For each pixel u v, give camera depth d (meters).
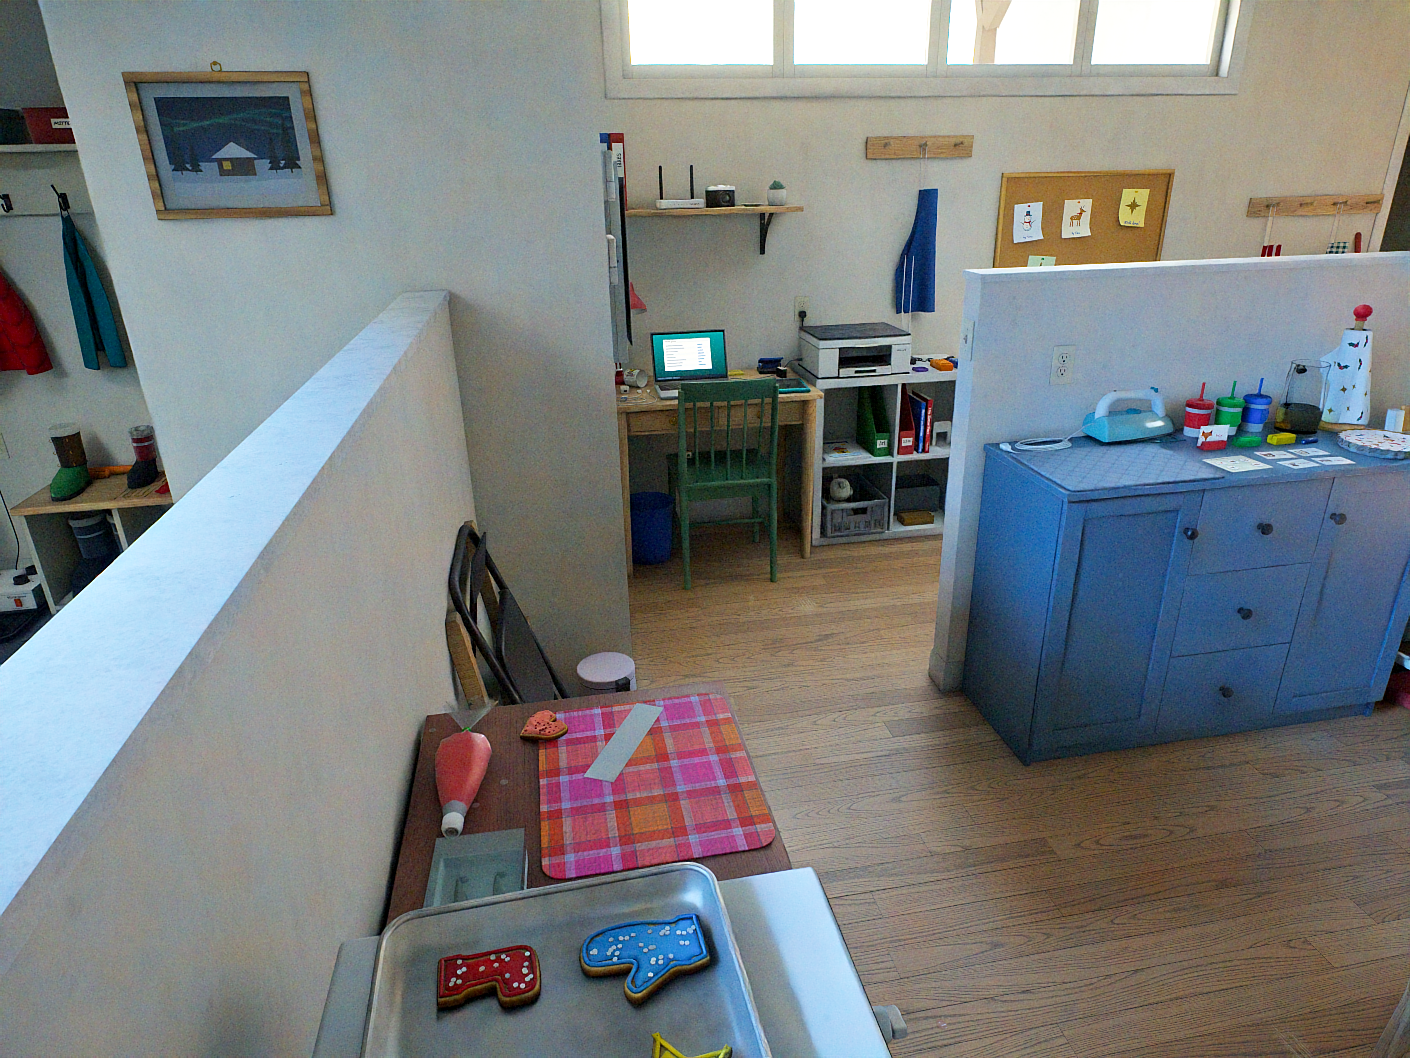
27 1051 0.386
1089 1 3.901
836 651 3.196
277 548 0.758
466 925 0.633
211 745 0.605
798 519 4.281
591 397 2.505
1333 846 2.245
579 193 2.299
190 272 2.198
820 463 3.938
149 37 2.006
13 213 3.357
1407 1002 1.335
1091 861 2.214
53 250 3.451
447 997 0.576
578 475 2.584
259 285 2.238
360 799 0.985
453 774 1.187
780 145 3.813
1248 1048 1.741
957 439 2.672
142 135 2.058
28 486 3.754
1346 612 2.562
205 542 0.737
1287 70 4.112
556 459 2.553
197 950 0.556
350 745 0.964
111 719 0.497
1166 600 2.410
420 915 0.625
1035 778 2.516
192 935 0.551
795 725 2.777
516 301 2.370
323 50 2.078
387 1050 0.548
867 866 2.212
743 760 1.267
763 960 0.611
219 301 2.234
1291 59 4.096
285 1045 0.691
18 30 3.178
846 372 3.796
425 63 2.126
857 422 4.200
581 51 2.179
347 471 1.063
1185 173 4.205
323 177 2.160
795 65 3.771
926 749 2.650
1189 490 2.288
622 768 1.253
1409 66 4.217
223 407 2.330
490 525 2.590
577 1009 0.577
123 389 3.683
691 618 3.452
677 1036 0.557
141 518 3.678
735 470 3.702
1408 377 2.828
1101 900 2.096
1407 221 5.238
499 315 2.375
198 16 2.009
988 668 2.737
